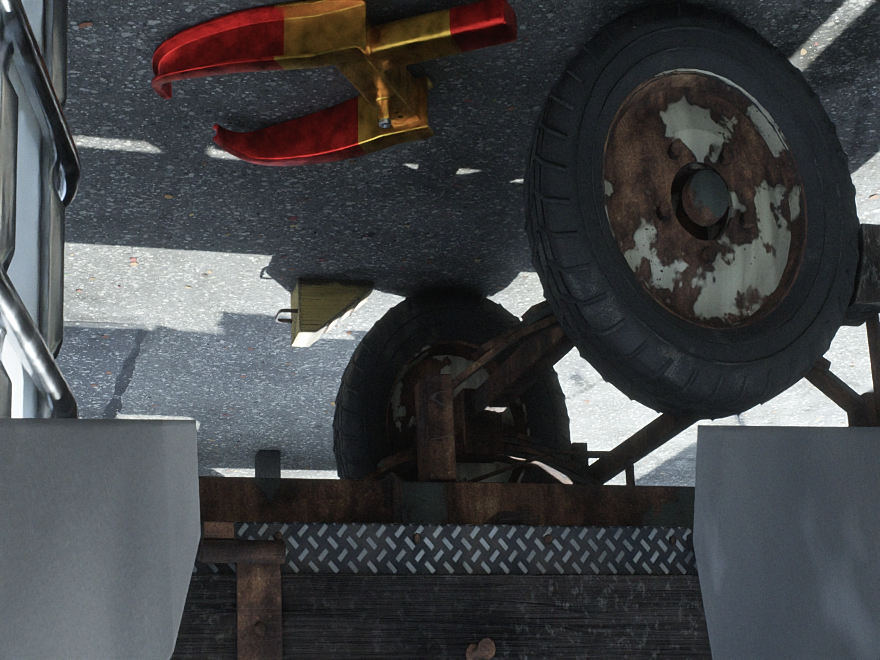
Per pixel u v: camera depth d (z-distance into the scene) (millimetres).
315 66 2498
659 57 2511
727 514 135
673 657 2088
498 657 2013
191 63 2554
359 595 1977
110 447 126
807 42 2721
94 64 2637
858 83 2872
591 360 2445
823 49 2747
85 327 3770
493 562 2071
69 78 2674
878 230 2571
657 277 2457
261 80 2723
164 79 2564
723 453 136
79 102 2753
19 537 109
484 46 2497
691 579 2125
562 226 2383
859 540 105
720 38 2551
